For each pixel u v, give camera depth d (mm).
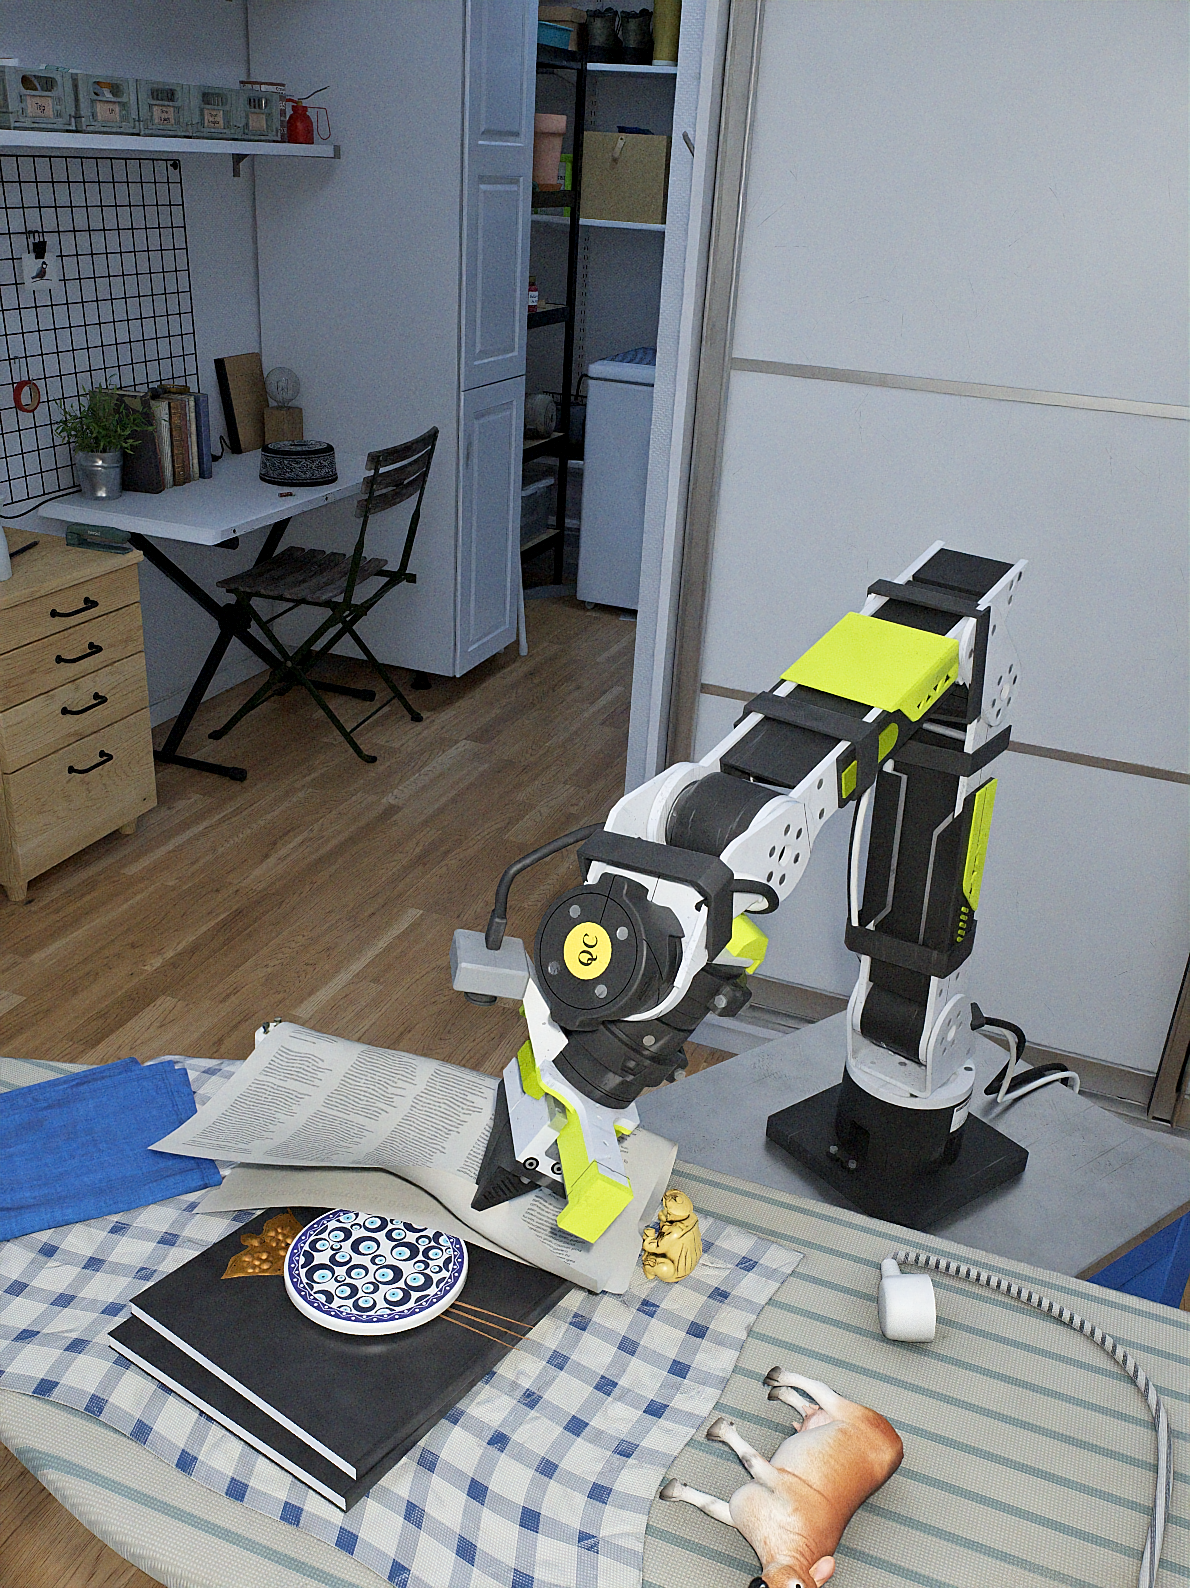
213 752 3649
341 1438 672
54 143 2658
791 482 2160
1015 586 831
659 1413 731
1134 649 2064
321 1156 791
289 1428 686
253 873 3069
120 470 3255
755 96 1967
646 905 651
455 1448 705
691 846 696
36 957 2713
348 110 3532
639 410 4602
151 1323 741
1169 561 2001
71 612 2756
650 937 636
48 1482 685
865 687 757
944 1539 675
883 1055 1038
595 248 5192
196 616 3872
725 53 1952
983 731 867
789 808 683
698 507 2230
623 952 637
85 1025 2519
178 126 2972
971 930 955
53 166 3060
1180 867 2160
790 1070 1165
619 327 5269
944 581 832
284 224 3712
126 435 3179
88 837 2998
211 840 3199
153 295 3418
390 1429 679
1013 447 2021
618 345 5297
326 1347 724
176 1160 881
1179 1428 743
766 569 2227
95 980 2652
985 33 1842
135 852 3126
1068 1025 2329
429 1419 698
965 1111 1027
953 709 848
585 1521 668
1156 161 1825
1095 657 2089
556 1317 788
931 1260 838
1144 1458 724
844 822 2342
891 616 813
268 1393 695
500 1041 2547
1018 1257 979
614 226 4740
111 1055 2443
